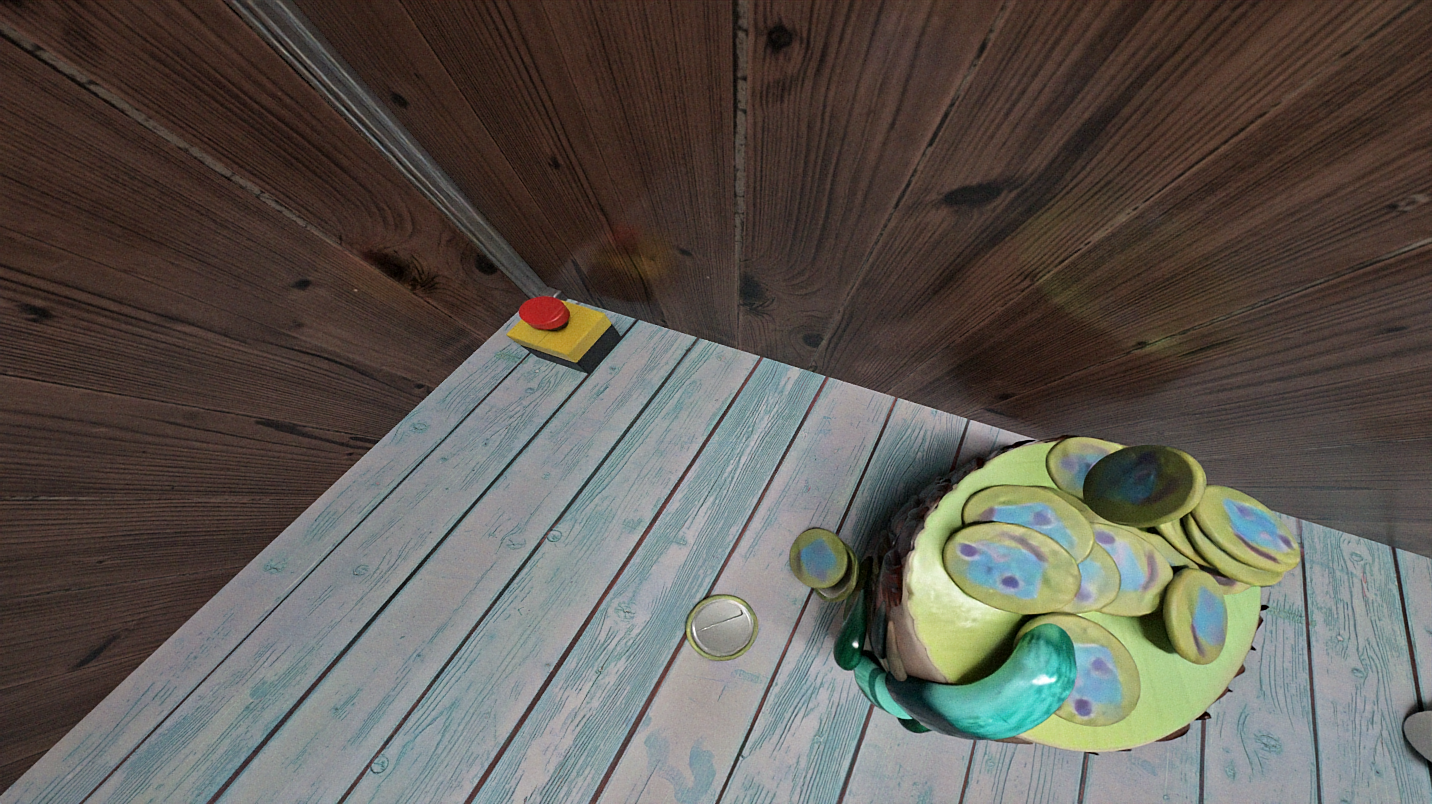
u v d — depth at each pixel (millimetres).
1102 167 123
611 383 359
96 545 210
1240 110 100
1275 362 173
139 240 173
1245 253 133
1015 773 241
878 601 201
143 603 242
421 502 308
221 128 177
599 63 147
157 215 174
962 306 208
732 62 131
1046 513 180
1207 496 186
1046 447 214
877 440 339
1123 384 225
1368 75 88
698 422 343
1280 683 265
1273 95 96
